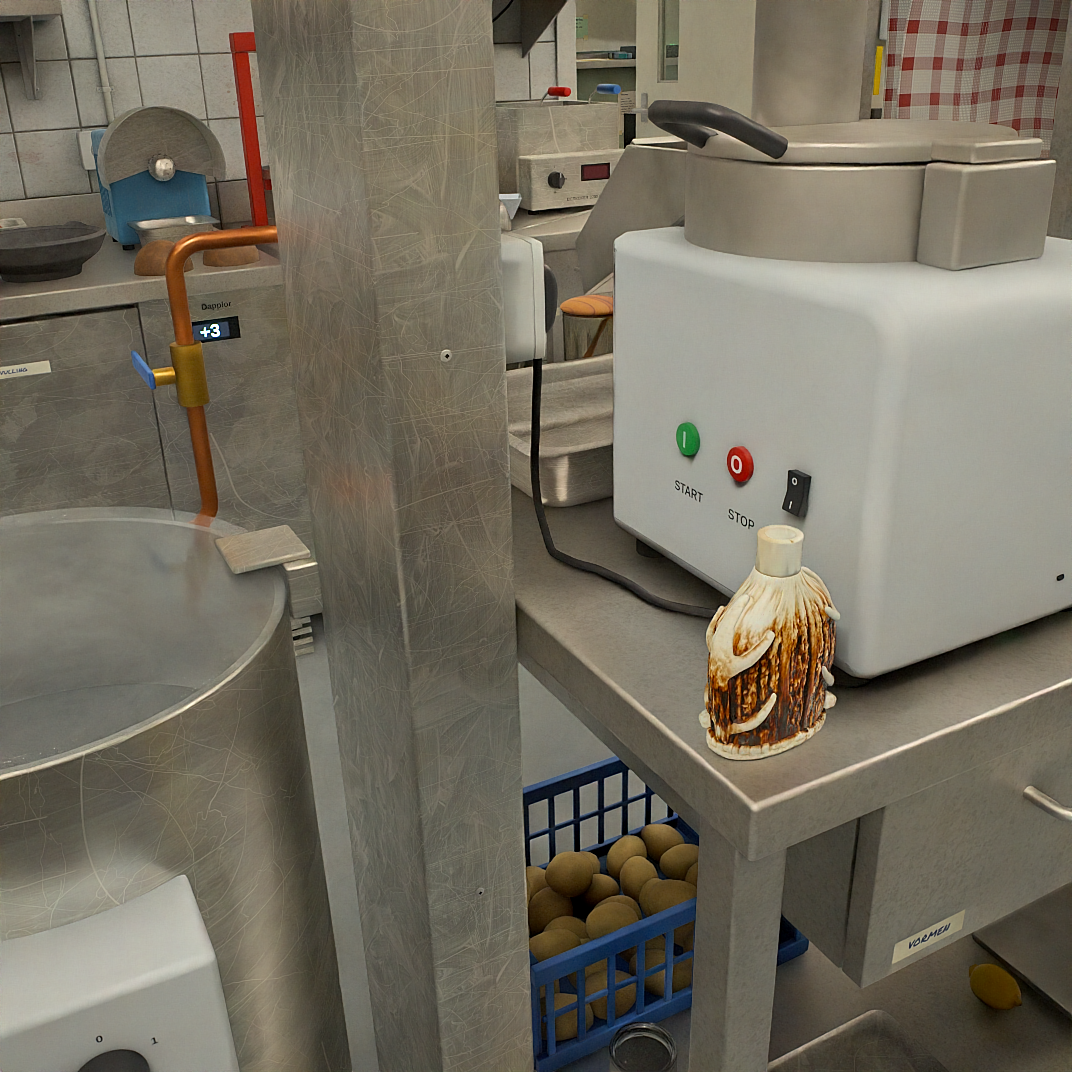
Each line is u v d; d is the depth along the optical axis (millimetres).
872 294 610
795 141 672
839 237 681
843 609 677
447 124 669
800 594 620
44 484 2165
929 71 1103
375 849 1010
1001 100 1166
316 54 688
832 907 745
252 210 2585
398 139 659
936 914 747
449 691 821
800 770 632
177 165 2424
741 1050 734
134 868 660
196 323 2198
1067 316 650
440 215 688
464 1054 970
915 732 663
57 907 640
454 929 910
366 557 829
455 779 854
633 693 713
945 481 649
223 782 698
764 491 722
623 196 889
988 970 1328
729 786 623
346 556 879
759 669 619
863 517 644
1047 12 1148
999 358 634
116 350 2140
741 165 698
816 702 658
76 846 633
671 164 823
